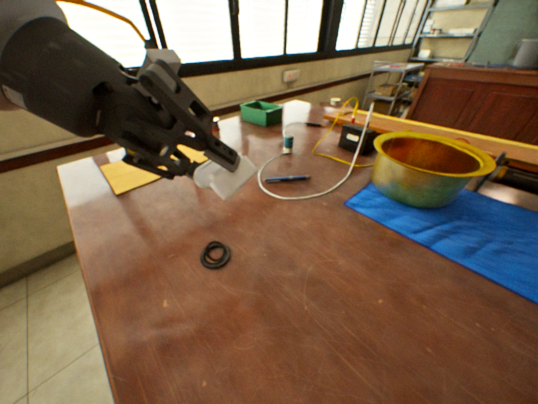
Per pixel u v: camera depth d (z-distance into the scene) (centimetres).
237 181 21.5
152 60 20.4
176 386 24.1
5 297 122.4
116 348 27.2
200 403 23.0
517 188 48.6
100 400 86.7
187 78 146.5
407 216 46.0
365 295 32.2
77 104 14.4
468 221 44.4
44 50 13.1
